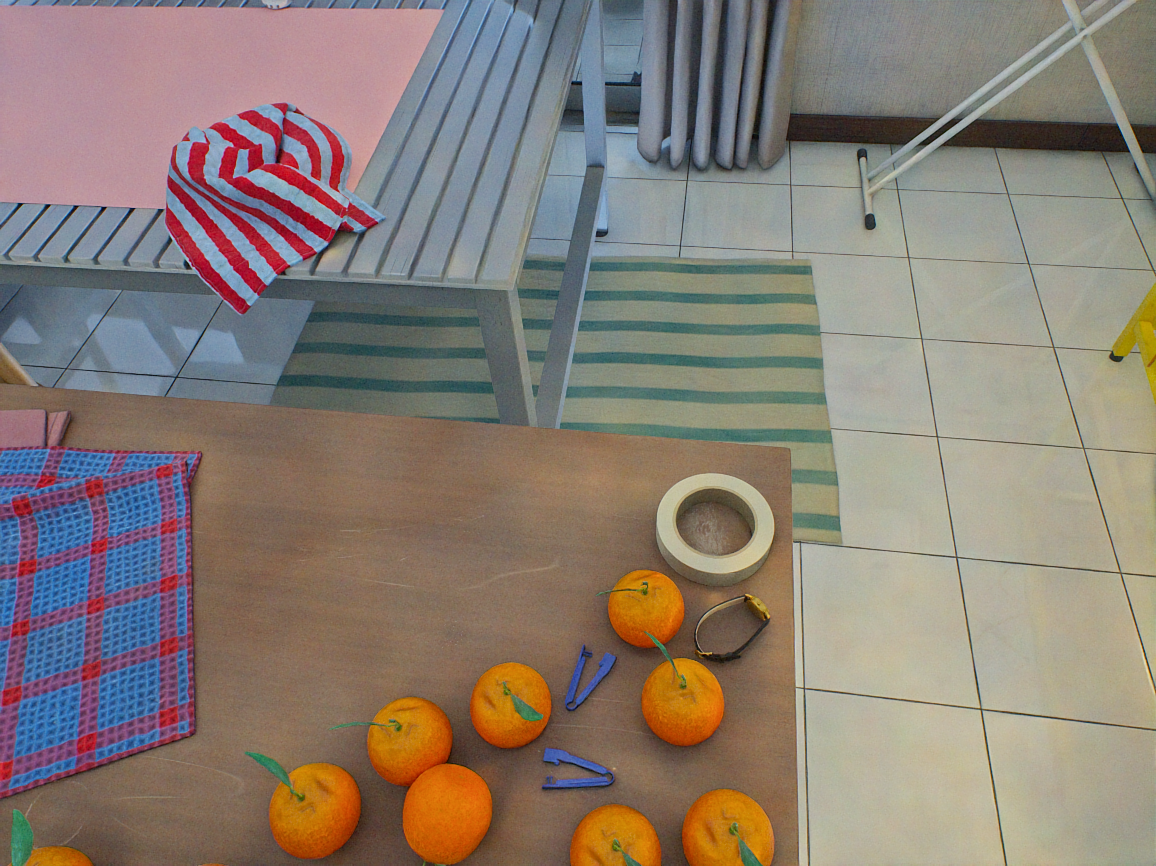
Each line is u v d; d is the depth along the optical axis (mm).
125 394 951
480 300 1075
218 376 1980
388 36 1445
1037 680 1421
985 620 1494
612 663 714
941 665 1446
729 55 2129
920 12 2147
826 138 2452
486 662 725
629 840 574
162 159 1235
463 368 1949
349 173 1187
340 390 1925
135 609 772
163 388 1964
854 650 1471
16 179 1221
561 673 715
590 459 859
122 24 1529
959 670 1439
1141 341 1737
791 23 2040
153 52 1452
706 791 649
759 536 762
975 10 2124
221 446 895
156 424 920
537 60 1367
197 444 899
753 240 2196
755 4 2009
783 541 786
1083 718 1377
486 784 628
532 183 1150
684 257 2156
